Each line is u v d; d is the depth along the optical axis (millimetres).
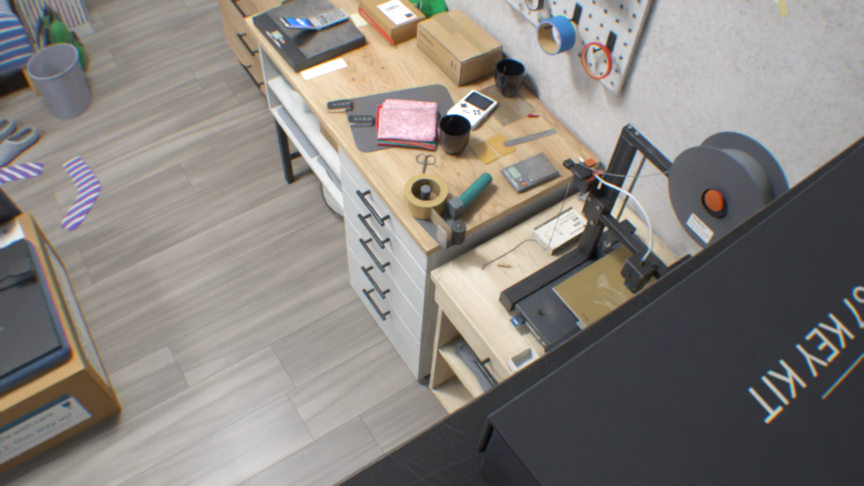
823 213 326
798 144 1245
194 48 3149
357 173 1793
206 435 2088
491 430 265
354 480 293
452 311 1647
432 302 1833
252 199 2642
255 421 2129
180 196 2629
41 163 2679
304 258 2499
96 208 2569
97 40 3162
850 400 267
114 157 2726
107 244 2476
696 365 273
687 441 254
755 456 251
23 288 1886
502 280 1619
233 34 2821
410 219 1631
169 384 2177
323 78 1899
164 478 1995
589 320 1460
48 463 1979
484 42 1895
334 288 2434
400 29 1969
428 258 1636
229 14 2736
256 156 2771
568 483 242
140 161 2721
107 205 2581
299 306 2383
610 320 349
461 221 1569
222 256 2481
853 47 1052
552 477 243
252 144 2808
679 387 267
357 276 2274
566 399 262
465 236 1610
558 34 1561
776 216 323
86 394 1928
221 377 2207
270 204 2633
